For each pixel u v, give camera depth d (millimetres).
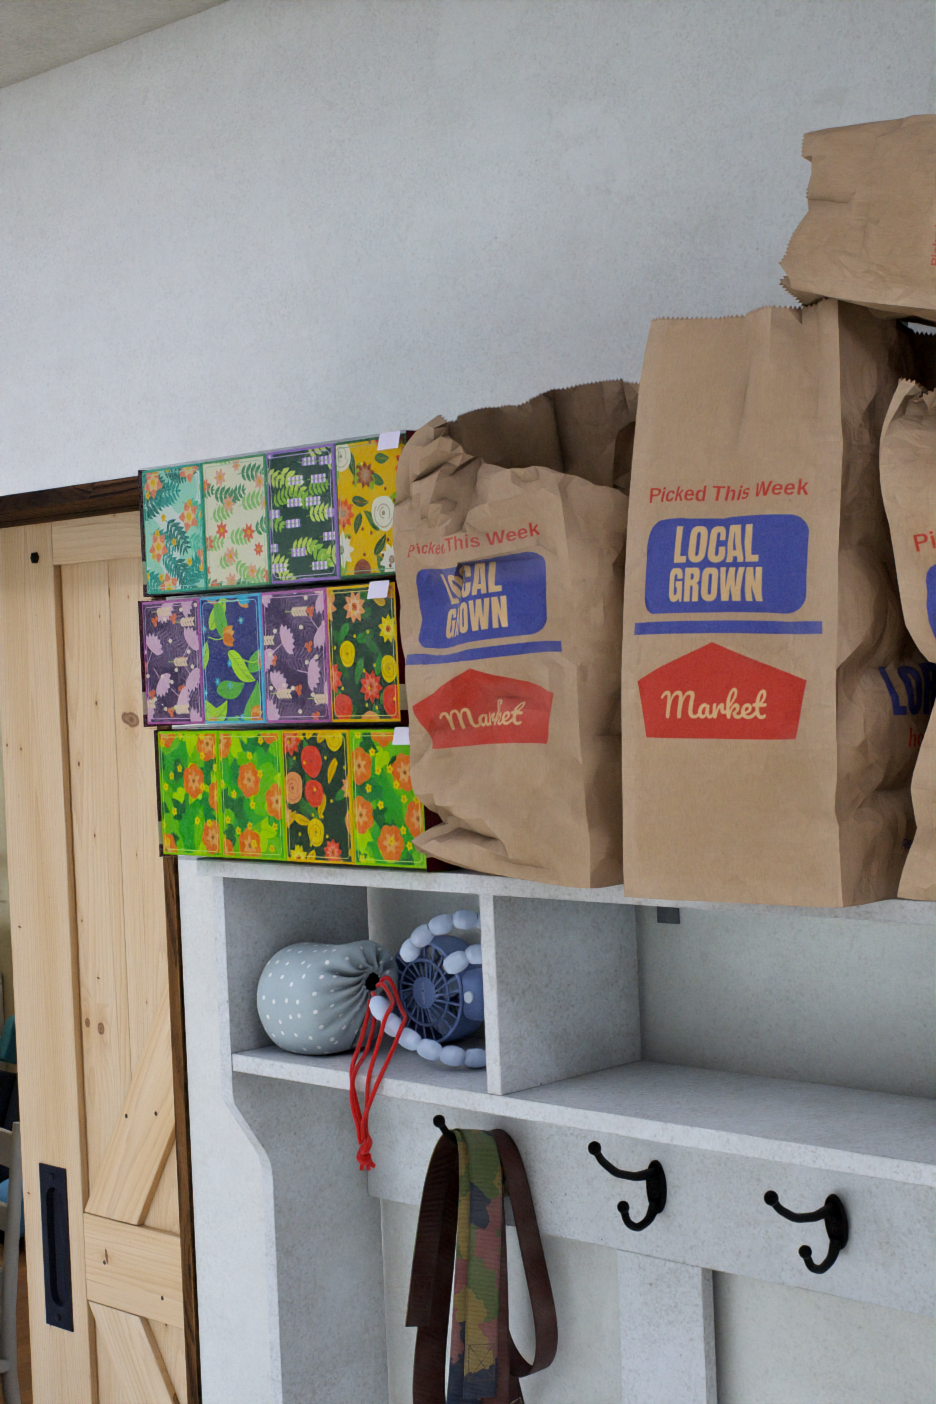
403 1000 1980
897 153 1325
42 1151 2844
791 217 1717
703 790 1452
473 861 1617
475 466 1632
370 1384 2082
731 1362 1813
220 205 2216
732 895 1446
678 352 1490
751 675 1416
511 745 1574
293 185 2135
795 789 1408
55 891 2795
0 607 2855
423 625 1652
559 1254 1947
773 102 1724
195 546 1926
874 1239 1672
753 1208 1754
